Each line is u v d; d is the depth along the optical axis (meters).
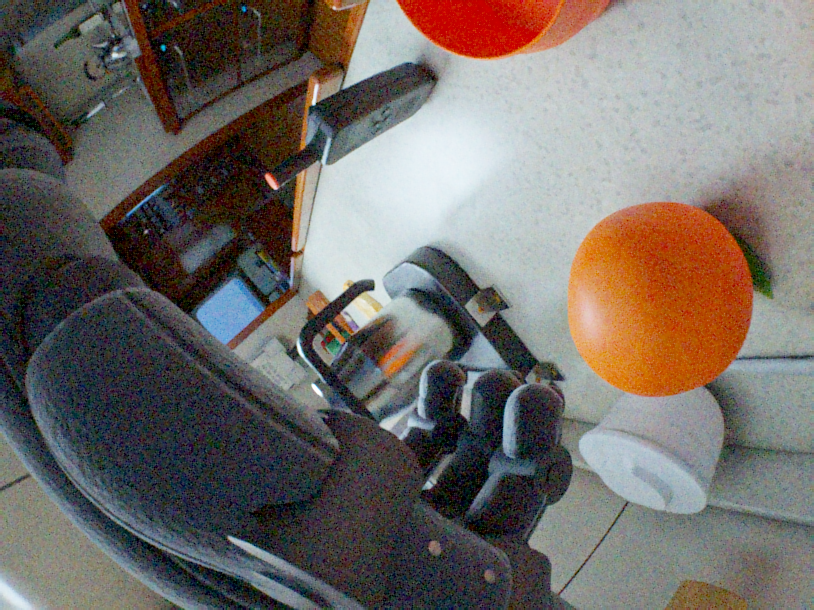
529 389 0.084
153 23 0.776
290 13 1.250
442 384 0.112
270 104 1.556
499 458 0.084
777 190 0.108
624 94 0.144
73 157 1.173
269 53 1.427
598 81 0.149
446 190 0.318
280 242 2.777
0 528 0.345
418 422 0.116
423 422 0.114
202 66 1.172
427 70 0.226
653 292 0.115
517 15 0.149
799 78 0.068
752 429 0.201
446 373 0.113
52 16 0.624
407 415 0.511
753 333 0.164
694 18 0.089
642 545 0.237
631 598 0.198
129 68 1.237
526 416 0.080
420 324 0.406
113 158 1.259
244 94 1.520
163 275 3.237
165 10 0.784
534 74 0.174
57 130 1.069
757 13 0.064
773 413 0.175
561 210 0.236
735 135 0.111
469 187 0.292
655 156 0.155
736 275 0.104
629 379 0.134
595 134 0.175
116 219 1.278
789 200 0.105
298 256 0.910
